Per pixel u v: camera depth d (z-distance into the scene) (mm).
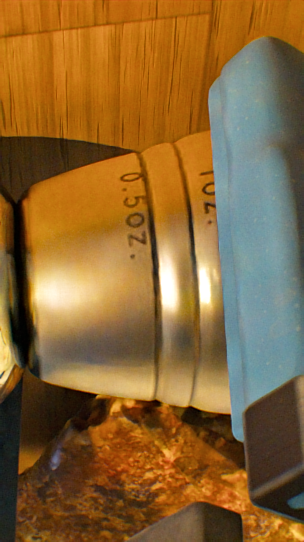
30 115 191
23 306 176
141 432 255
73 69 184
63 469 264
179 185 175
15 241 176
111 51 182
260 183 143
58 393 277
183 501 266
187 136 188
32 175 205
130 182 177
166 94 193
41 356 178
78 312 173
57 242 174
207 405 183
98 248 172
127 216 173
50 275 173
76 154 202
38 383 270
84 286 172
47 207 177
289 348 127
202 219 171
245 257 139
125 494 266
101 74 186
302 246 136
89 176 181
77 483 266
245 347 133
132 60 185
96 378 179
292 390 122
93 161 205
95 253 172
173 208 173
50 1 171
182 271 170
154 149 185
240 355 135
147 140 203
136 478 263
